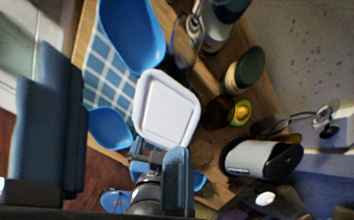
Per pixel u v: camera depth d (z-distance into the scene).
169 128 0.313
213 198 0.614
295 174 0.735
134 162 0.198
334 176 0.555
